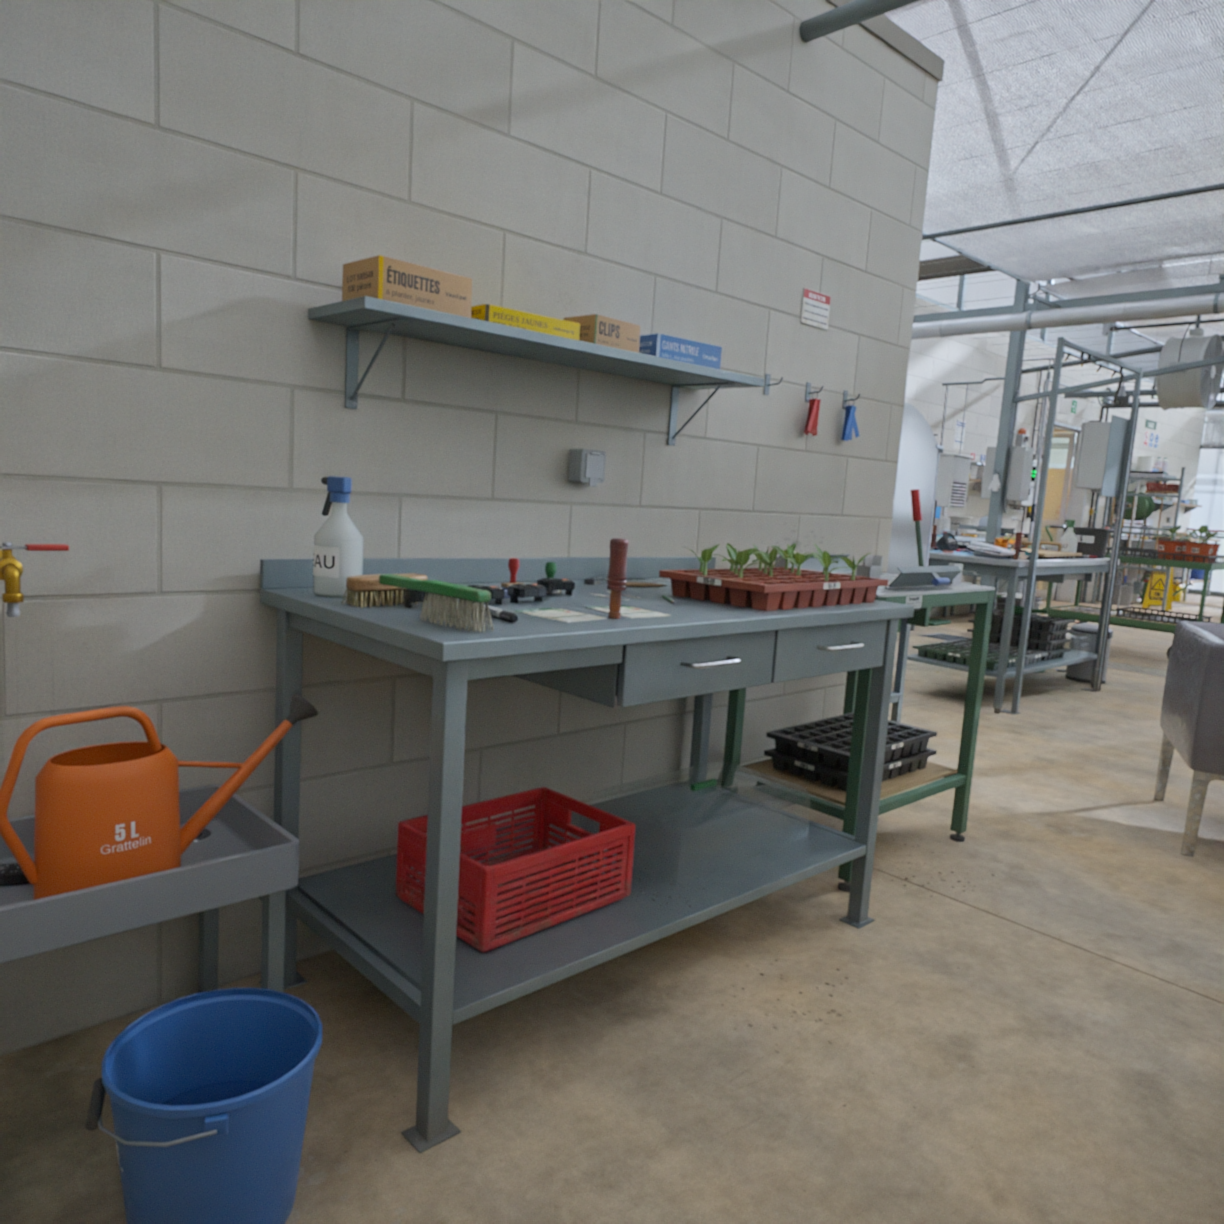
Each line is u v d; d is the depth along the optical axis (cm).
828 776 279.0
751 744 311.8
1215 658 298.8
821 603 217.1
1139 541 1235.3
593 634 158.9
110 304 163.9
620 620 173.6
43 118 153.7
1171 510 1411.8
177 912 147.6
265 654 192.0
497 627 156.0
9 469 157.1
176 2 164.6
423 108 199.1
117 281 164.2
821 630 211.9
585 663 163.1
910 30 333.4
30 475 159.3
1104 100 379.8
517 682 238.8
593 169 232.5
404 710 216.8
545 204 224.1
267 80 176.7
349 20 185.8
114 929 141.4
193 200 170.7
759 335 285.1
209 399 177.4
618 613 175.1
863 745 256.0
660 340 232.2
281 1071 145.8
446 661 139.1
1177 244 568.8
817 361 307.1
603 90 231.3
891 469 347.9
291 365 187.3
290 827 192.0
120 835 145.5
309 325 188.7
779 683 318.0
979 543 512.9
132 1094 135.3
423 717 220.7
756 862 223.2
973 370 932.0
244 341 180.4
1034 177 470.8
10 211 152.3
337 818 208.7
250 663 190.1
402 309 176.1
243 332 180.0
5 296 153.4
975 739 304.3
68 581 165.4
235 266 177.3
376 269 177.2
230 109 172.9
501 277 218.4
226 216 175.0
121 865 146.2
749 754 311.9
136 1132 121.6
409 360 205.1
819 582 213.6
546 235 225.5
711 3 252.1
